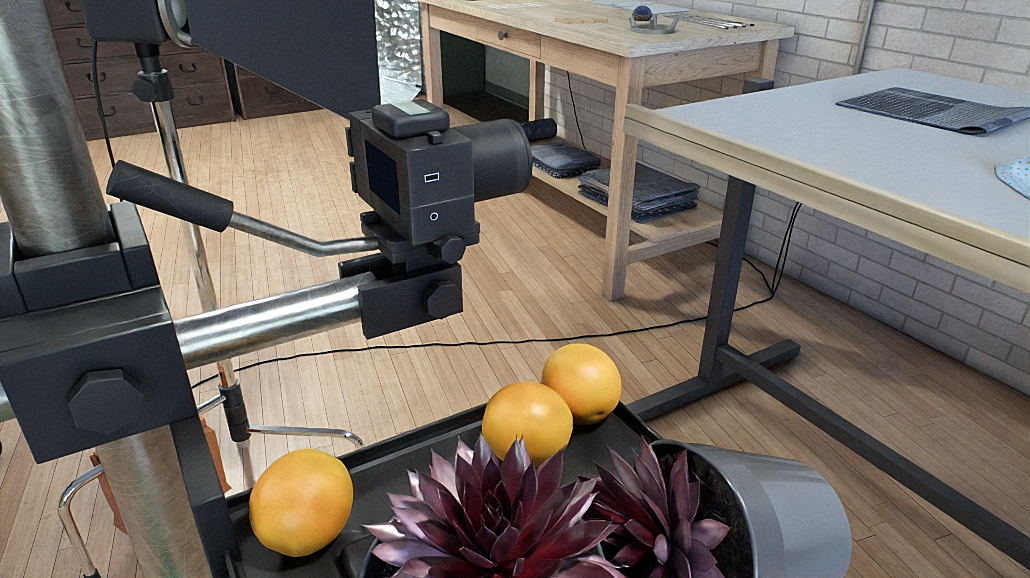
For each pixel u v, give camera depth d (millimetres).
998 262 868
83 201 486
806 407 1758
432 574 292
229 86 4811
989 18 1922
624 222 2427
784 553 364
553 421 511
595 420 565
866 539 1617
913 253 2280
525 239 3034
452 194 518
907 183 1076
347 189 3551
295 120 4647
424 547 333
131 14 1201
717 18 2564
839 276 2544
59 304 482
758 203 2783
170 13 1196
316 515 441
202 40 1210
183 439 481
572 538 323
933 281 2246
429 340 2341
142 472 589
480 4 2892
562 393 556
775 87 2577
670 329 2403
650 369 2199
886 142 1256
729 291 1906
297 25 1125
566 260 2859
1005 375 2126
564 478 533
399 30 1391
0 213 3276
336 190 3538
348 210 3312
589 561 331
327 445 1892
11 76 432
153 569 642
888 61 2192
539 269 2789
